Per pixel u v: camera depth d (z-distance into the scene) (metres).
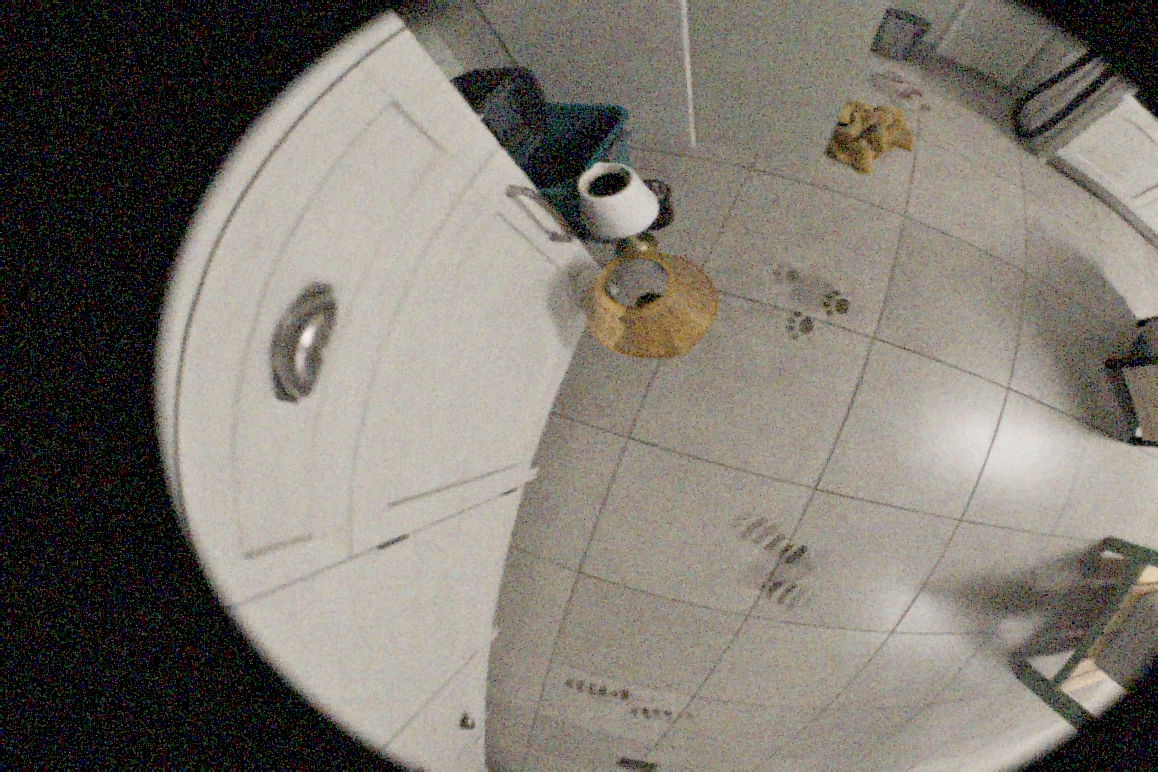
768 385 0.787
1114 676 0.380
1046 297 0.803
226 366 0.102
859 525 0.769
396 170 0.179
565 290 0.565
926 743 0.701
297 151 0.089
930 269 0.804
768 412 0.784
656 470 0.776
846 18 0.312
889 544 0.765
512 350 0.486
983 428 0.781
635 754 0.709
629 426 0.781
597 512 0.770
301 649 0.133
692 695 0.735
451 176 0.230
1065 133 0.651
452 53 0.427
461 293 0.334
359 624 0.237
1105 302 0.805
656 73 0.537
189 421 0.074
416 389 0.318
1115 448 0.777
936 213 0.815
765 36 0.406
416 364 0.298
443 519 0.414
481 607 0.593
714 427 0.782
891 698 0.729
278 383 0.147
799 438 0.780
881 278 0.802
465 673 0.509
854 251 0.806
